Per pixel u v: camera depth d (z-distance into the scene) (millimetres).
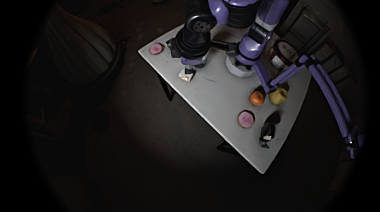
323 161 1042
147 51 531
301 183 952
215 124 432
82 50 775
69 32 612
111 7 1809
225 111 451
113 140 1035
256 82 509
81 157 918
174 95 1250
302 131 1190
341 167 873
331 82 181
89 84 1054
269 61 564
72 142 957
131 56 1402
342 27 844
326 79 192
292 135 1167
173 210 847
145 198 867
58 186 527
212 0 112
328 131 1205
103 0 2083
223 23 130
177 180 960
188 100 458
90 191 798
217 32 609
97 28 878
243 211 861
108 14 1787
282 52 497
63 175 676
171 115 1173
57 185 523
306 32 1471
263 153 401
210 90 478
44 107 878
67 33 602
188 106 1218
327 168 999
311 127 1215
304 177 978
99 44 909
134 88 1248
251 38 371
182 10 1830
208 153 1068
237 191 943
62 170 705
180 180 962
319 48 1208
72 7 2133
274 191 935
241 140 416
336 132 1204
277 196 911
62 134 964
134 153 1015
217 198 914
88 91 1112
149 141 1069
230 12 113
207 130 1145
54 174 571
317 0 937
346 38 877
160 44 551
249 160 391
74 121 1046
